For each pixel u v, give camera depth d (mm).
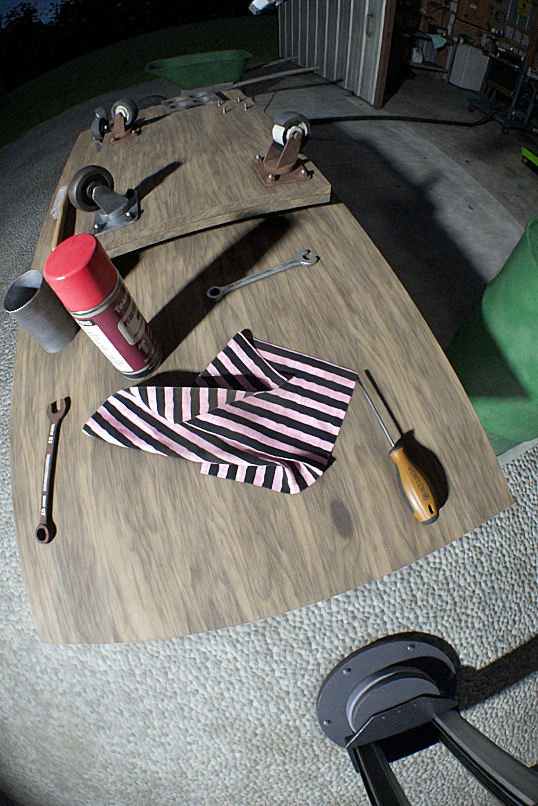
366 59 2218
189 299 471
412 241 1575
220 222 487
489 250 1574
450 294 1416
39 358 433
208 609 293
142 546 322
